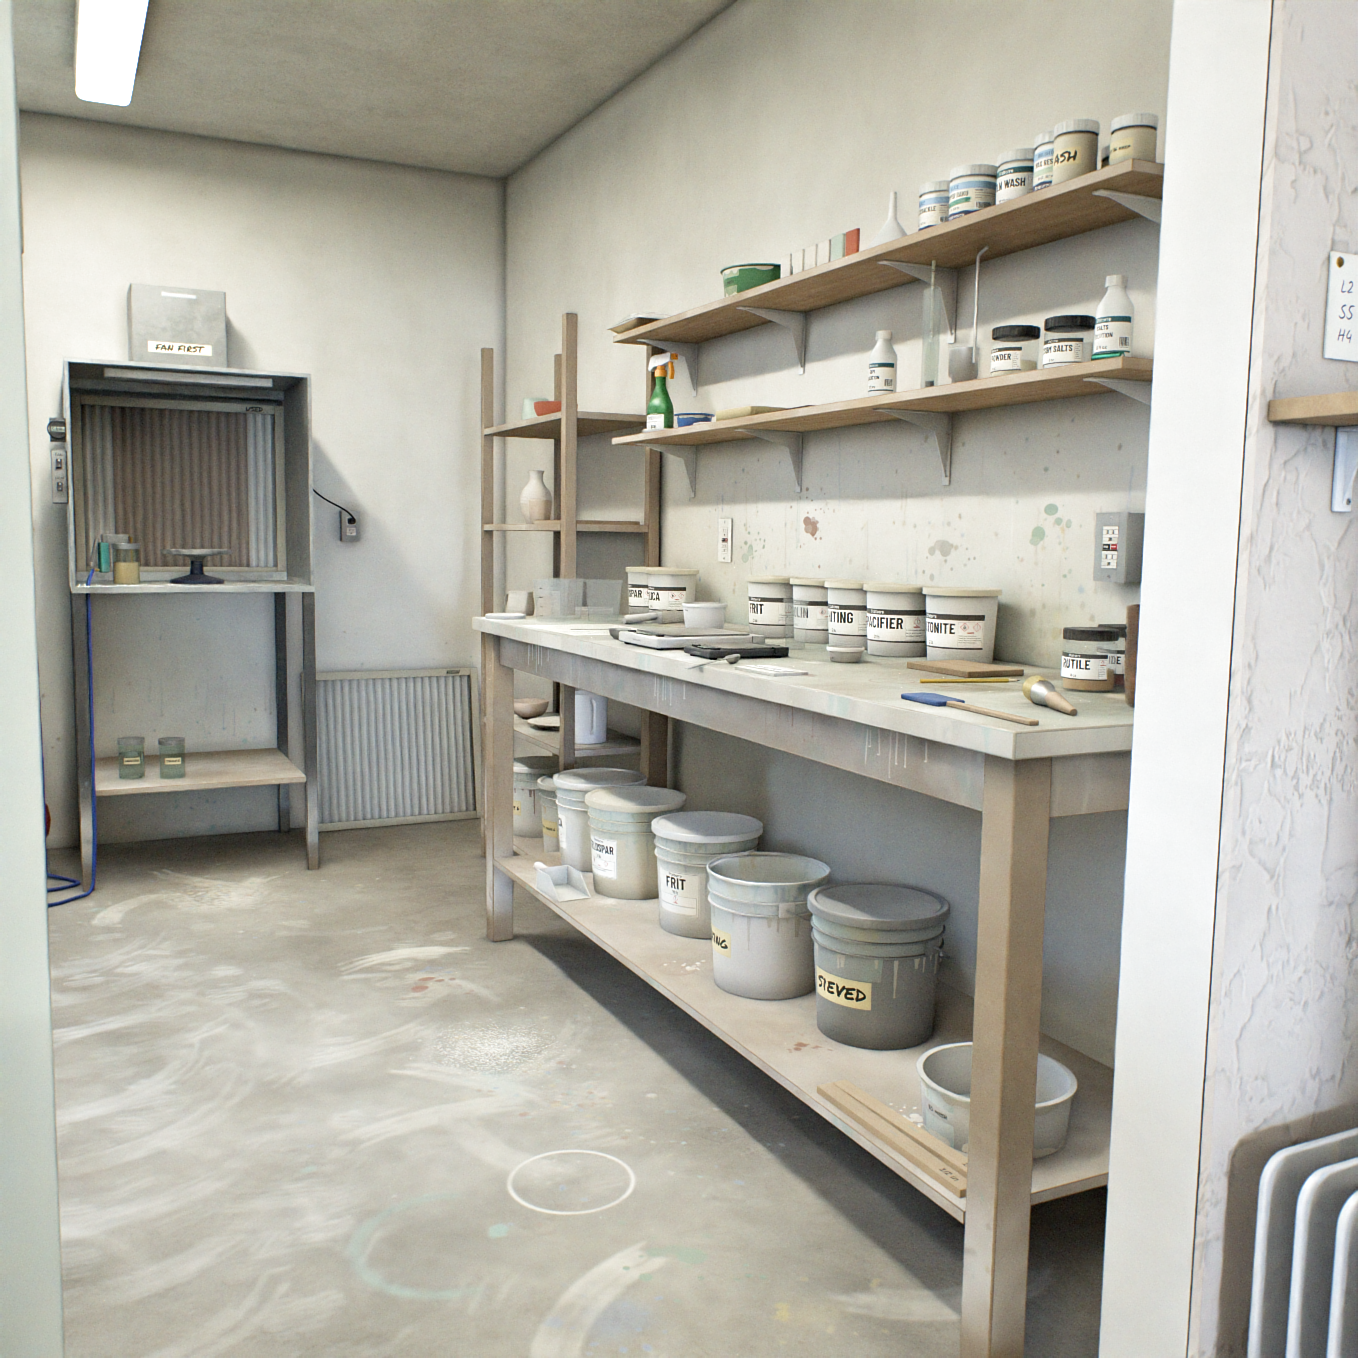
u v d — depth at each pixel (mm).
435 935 3570
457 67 3752
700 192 3475
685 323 3192
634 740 3912
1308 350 1100
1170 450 1167
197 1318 1819
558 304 4464
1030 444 2338
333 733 4814
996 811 1598
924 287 2604
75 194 4297
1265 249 1069
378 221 4740
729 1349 1767
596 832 3127
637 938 2809
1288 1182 1131
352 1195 2163
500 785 3477
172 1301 1858
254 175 4536
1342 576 1149
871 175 2757
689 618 2900
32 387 4301
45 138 4241
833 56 2873
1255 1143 1178
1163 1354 1211
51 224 4275
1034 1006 1618
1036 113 2295
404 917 3733
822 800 3020
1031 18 2299
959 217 2176
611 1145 2354
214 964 3304
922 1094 1927
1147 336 2081
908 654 2461
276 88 3953
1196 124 1129
